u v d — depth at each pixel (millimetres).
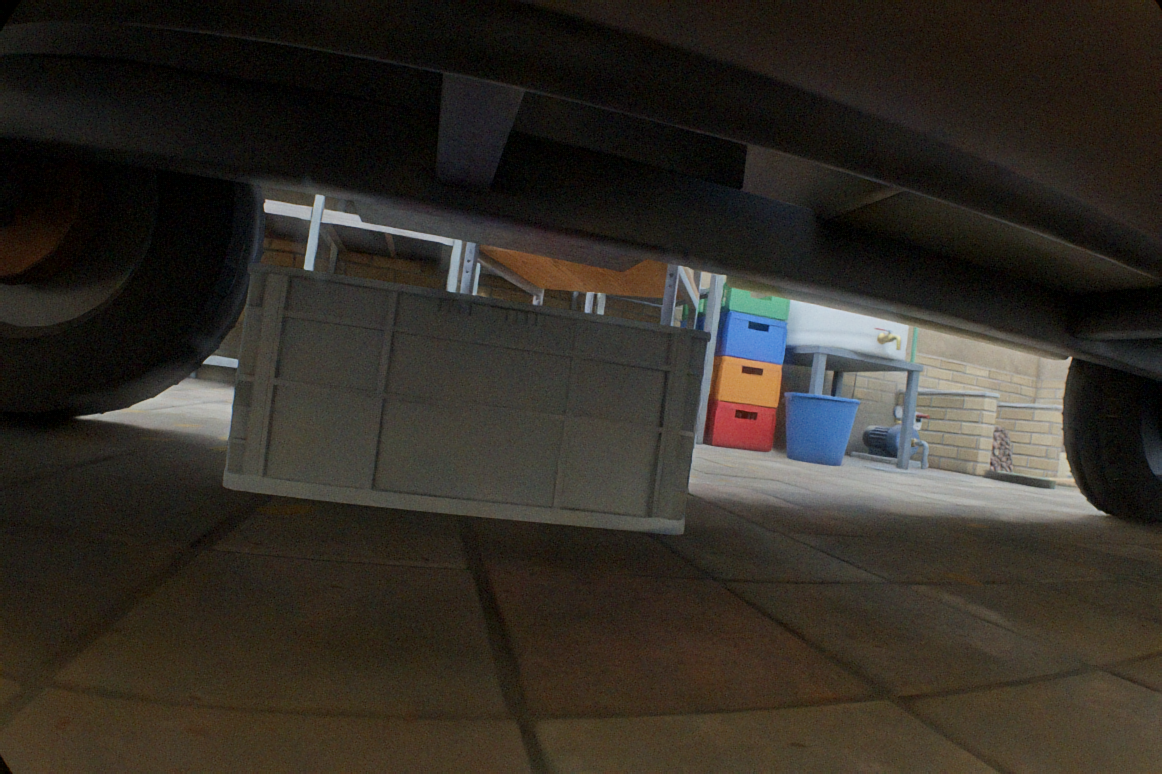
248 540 418
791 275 773
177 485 539
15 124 522
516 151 670
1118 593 565
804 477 1603
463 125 485
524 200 674
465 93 428
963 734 255
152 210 765
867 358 2615
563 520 619
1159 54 72
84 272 746
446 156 559
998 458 3099
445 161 572
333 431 590
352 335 591
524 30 286
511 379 619
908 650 365
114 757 163
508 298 2855
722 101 322
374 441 586
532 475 624
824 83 111
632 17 99
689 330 637
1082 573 661
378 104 631
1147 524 1350
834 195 742
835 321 2604
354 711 223
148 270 748
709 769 216
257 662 247
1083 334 903
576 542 549
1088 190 130
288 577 360
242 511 489
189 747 179
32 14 236
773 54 102
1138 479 1311
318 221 2120
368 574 390
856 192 701
